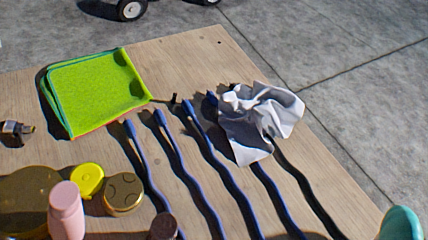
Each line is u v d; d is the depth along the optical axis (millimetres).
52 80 640
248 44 2121
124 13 2003
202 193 535
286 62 2062
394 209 500
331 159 640
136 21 2075
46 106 605
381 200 1483
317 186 591
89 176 515
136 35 1979
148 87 684
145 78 700
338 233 532
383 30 2570
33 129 558
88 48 1825
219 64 776
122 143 580
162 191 532
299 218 542
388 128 1816
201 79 729
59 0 2081
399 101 1997
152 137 600
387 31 2571
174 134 614
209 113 665
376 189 1520
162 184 540
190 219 508
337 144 1667
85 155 551
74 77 655
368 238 540
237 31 2200
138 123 616
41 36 1823
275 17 2413
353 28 2508
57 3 2056
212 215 516
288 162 608
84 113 600
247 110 651
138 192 505
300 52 2164
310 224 539
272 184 572
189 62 761
